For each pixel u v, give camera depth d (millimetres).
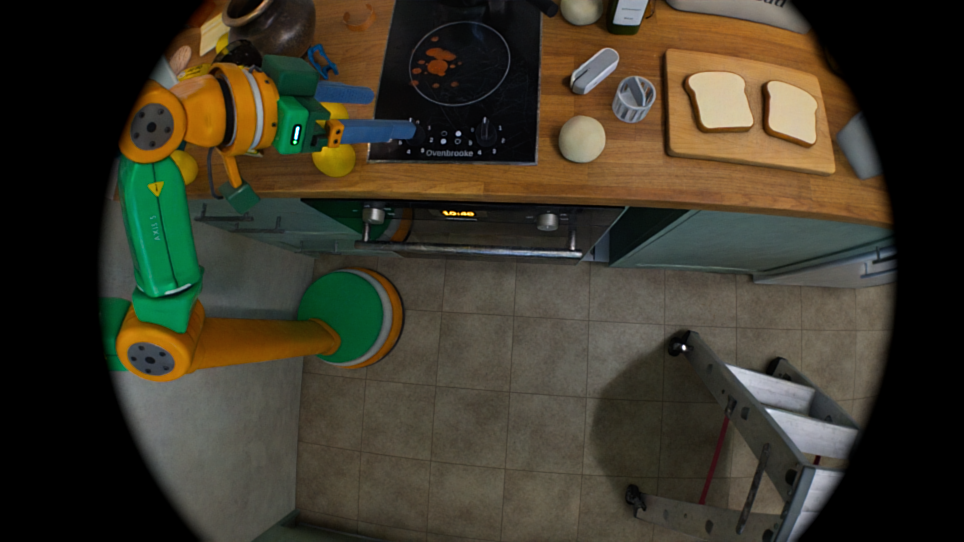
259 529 1151
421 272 1488
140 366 258
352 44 623
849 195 506
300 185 588
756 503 1239
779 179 521
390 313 1345
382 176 577
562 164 554
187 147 627
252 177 600
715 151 518
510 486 1338
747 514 680
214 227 987
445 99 581
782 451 658
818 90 517
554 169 554
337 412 1435
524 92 570
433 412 1403
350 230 946
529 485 1332
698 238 833
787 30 557
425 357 1436
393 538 1342
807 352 1305
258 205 746
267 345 906
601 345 1385
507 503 1329
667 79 542
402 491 1368
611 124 556
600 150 529
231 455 1054
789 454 634
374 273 1416
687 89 530
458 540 1322
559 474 1329
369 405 1428
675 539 1251
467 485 1351
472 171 565
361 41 622
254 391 1180
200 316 308
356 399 1436
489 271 1464
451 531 1329
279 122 251
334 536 1322
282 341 975
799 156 505
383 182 575
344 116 556
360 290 1310
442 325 1449
